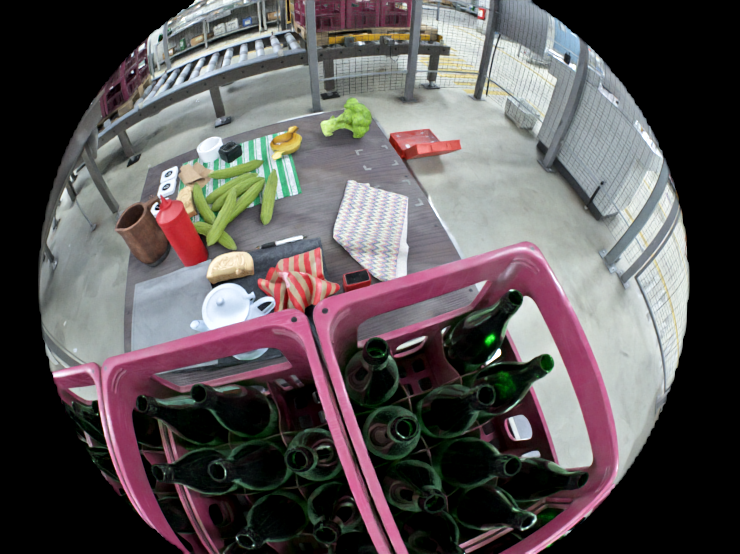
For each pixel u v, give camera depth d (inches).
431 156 77.48
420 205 34.39
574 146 67.51
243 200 32.80
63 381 10.24
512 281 16.64
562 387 47.93
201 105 97.55
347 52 79.88
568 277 59.92
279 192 35.08
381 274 29.09
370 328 27.35
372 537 8.23
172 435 15.30
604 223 69.38
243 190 34.23
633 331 52.69
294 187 35.49
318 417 22.88
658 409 39.27
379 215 33.26
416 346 25.88
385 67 109.93
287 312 12.66
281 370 18.02
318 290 26.57
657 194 36.90
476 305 19.53
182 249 26.98
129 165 80.49
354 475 9.56
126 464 8.76
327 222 33.05
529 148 83.50
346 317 13.99
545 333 53.53
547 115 72.68
